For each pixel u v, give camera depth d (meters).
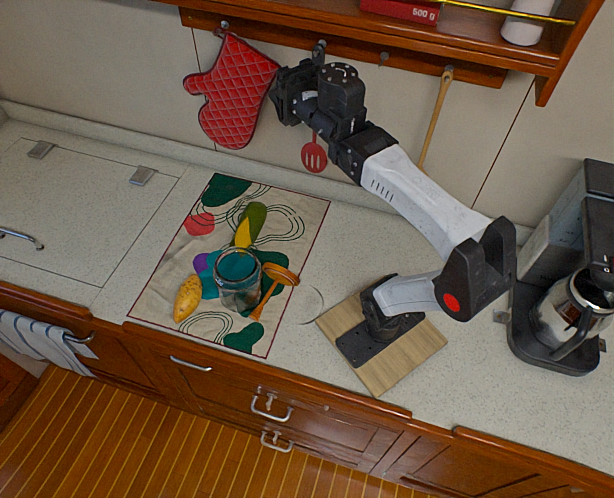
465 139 0.917
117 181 1.173
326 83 0.610
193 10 0.857
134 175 1.173
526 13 0.569
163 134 1.187
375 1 0.666
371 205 1.135
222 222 1.099
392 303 0.762
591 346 0.896
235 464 1.577
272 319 0.943
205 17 0.861
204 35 0.910
